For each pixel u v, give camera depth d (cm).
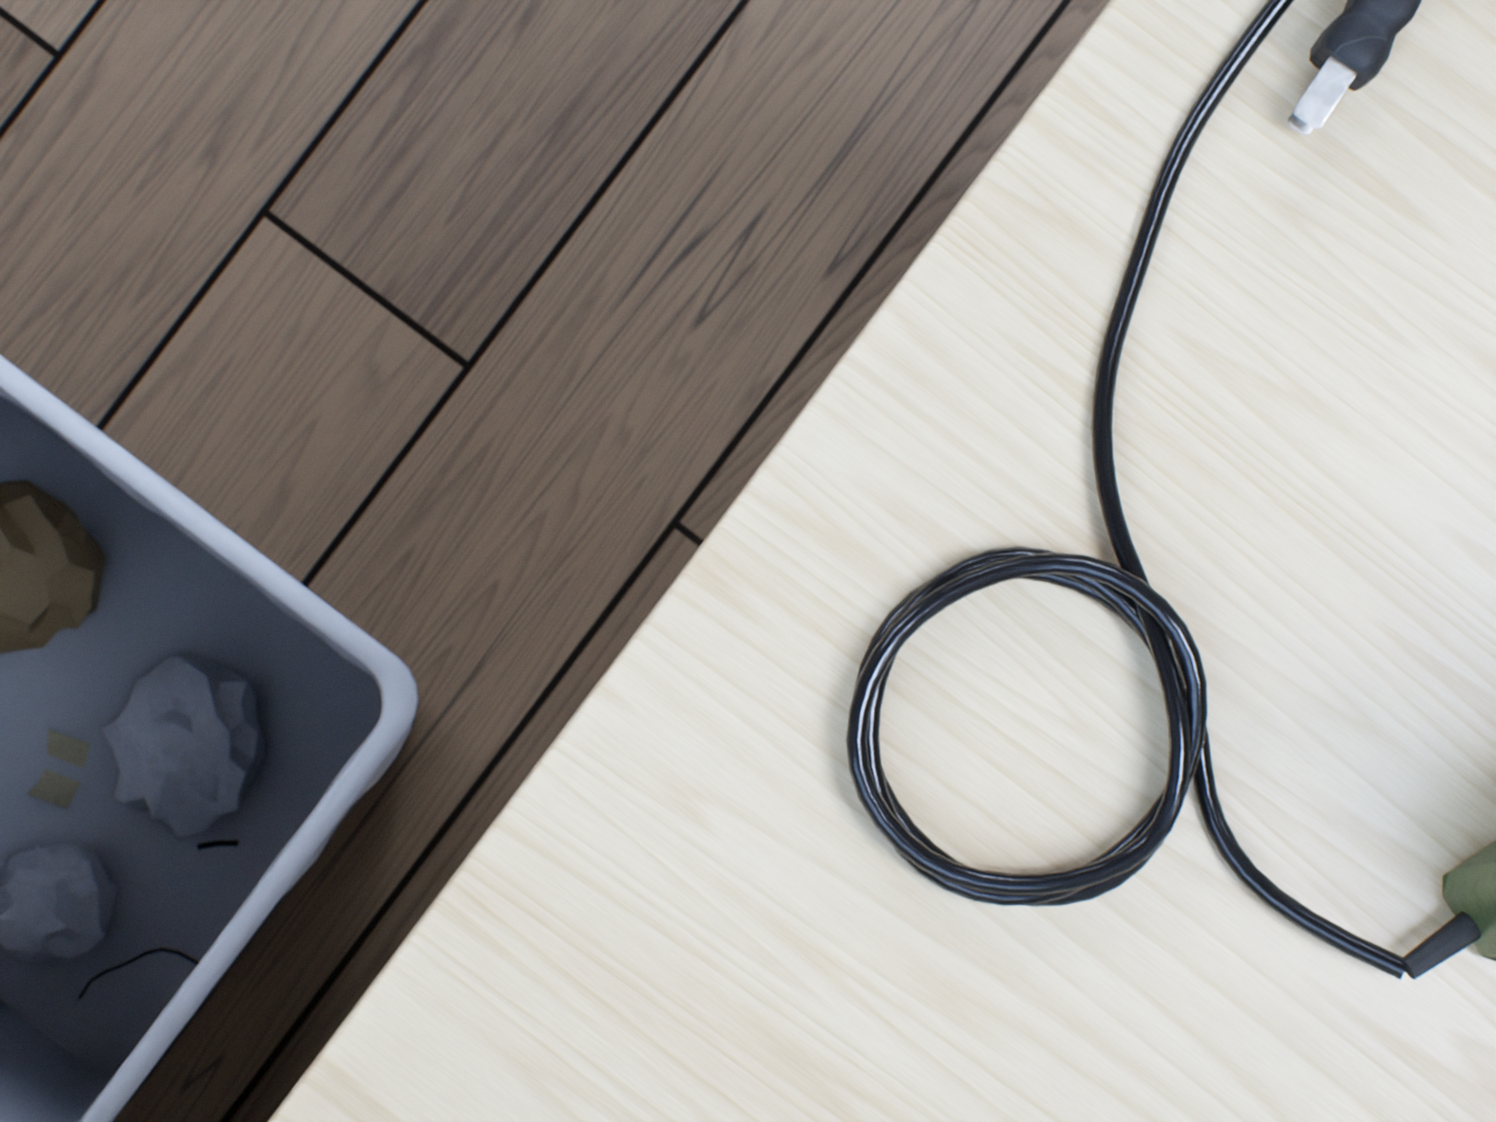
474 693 176.6
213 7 177.7
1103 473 96.0
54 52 177.6
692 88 177.6
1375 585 96.8
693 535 176.9
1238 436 96.9
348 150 177.4
